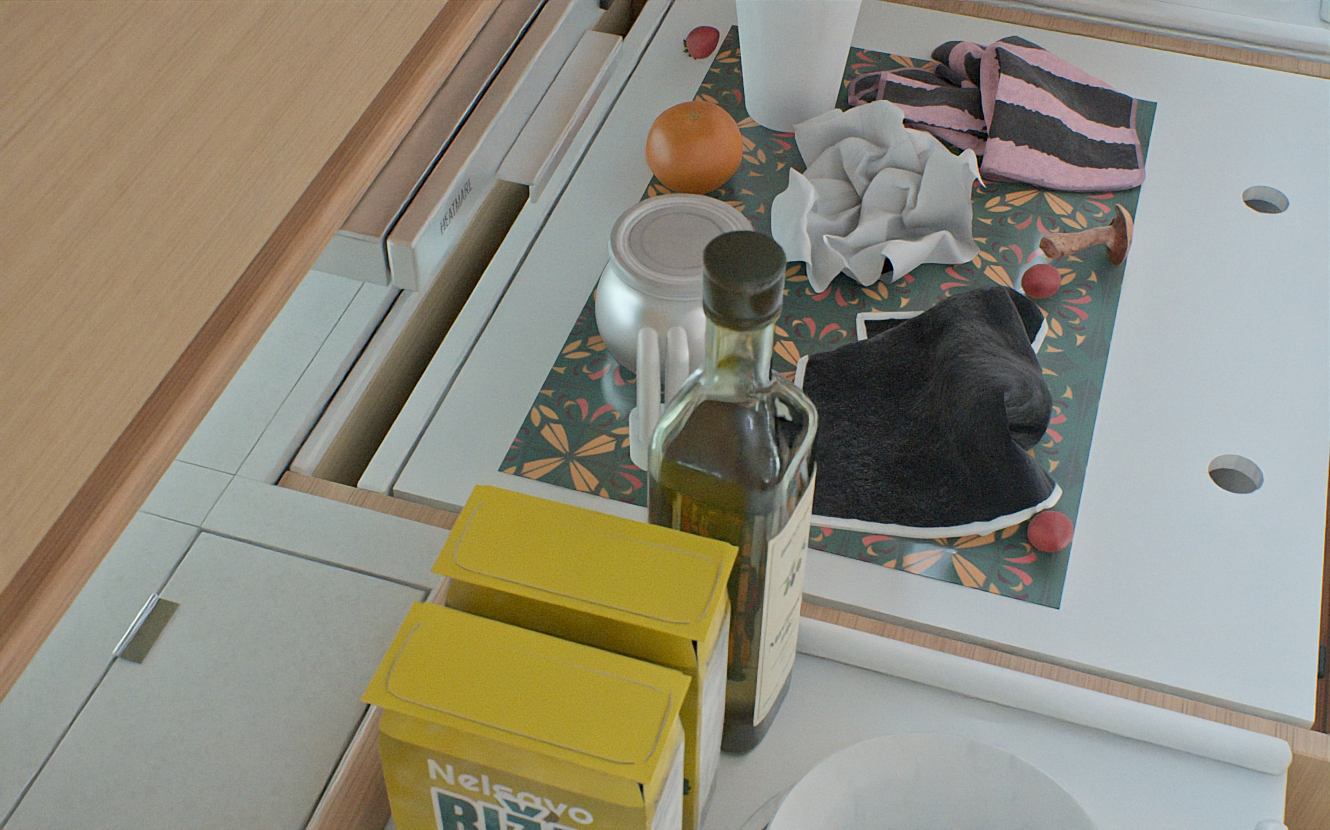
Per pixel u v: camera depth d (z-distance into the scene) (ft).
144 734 2.635
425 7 2.781
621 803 2.020
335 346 3.255
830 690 2.724
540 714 2.023
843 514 2.973
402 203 2.742
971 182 3.491
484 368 3.242
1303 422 3.158
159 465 2.193
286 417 3.120
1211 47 4.034
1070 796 2.314
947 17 4.116
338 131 2.567
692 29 4.069
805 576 2.890
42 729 2.640
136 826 2.522
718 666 2.289
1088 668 2.773
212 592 2.833
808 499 2.335
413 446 3.115
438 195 2.757
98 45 1.908
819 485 3.020
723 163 3.523
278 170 2.405
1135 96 3.890
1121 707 2.635
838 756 2.360
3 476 1.920
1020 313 3.290
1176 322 3.350
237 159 2.281
